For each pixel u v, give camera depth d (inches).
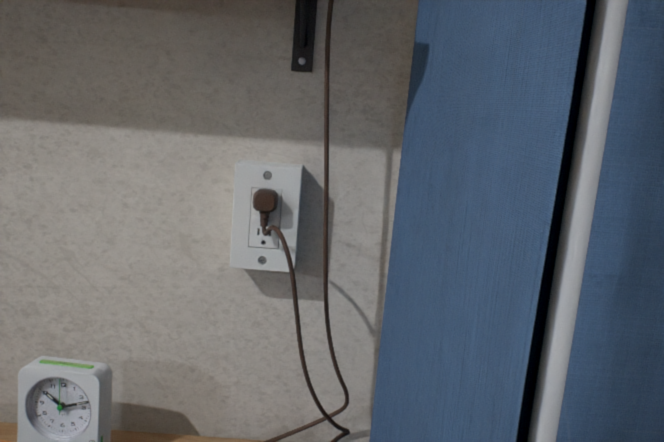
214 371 29.68
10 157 27.66
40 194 27.99
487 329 12.60
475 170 14.19
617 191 9.53
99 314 29.09
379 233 28.48
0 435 27.83
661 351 10.04
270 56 26.94
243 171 26.25
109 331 29.25
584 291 9.84
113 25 26.64
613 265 9.76
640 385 10.15
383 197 28.17
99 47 26.80
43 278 28.73
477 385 13.07
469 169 14.70
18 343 29.32
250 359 29.58
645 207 9.58
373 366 29.71
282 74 27.09
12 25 26.60
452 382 15.22
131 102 27.26
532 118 10.89
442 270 17.12
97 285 28.82
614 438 10.34
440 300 17.14
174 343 29.39
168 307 29.05
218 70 27.03
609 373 10.12
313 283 28.90
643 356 10.06
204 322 29.21
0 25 26.59
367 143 27.70
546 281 28.76
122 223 28.28
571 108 27.18
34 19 26.56
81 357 29.48
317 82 27.17
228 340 29.39
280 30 26.74
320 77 27.13
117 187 27.96
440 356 16.68
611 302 9.88
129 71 27.01
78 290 28.86
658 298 9.87
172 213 28.21
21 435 25.67
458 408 14.55
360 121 27.51
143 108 27.31
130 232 28.36
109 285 28.82
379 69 27.09
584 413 10.26
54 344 29.35
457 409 14.64
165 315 29.13
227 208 28.19
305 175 27.94
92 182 27.91
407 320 23.32
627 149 9.40
